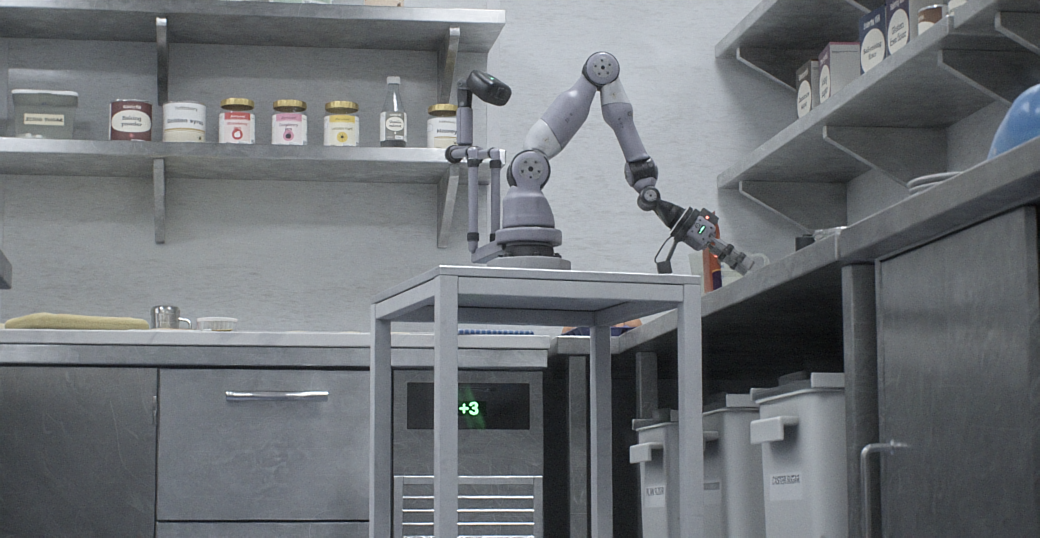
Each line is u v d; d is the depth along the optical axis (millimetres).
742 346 4141
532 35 5114
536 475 4316
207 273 4916
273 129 4817
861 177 4913
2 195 4865
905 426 2671
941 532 2533
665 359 4452
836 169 4836
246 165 4761
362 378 4263
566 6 5137
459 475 4292
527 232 3562
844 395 2940
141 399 4190
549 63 5112
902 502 2678
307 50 5024
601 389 3844
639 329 4102
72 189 4894
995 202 2322
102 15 4707
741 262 3606
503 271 3351
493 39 4947
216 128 4965
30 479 4136
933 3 4060
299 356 4225
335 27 4825
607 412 3842
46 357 4148
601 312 3832
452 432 3290
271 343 4214
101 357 4164
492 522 4289
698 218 3615
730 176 4977
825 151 4605
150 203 4918
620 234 5082
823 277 3010
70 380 4174
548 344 4300
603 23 5146
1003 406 2342
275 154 4676
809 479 2953
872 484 2812
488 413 4313
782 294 3226
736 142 5158
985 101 4071
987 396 2390
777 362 4541
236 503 4192
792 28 4847
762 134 5171
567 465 4333
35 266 4858
